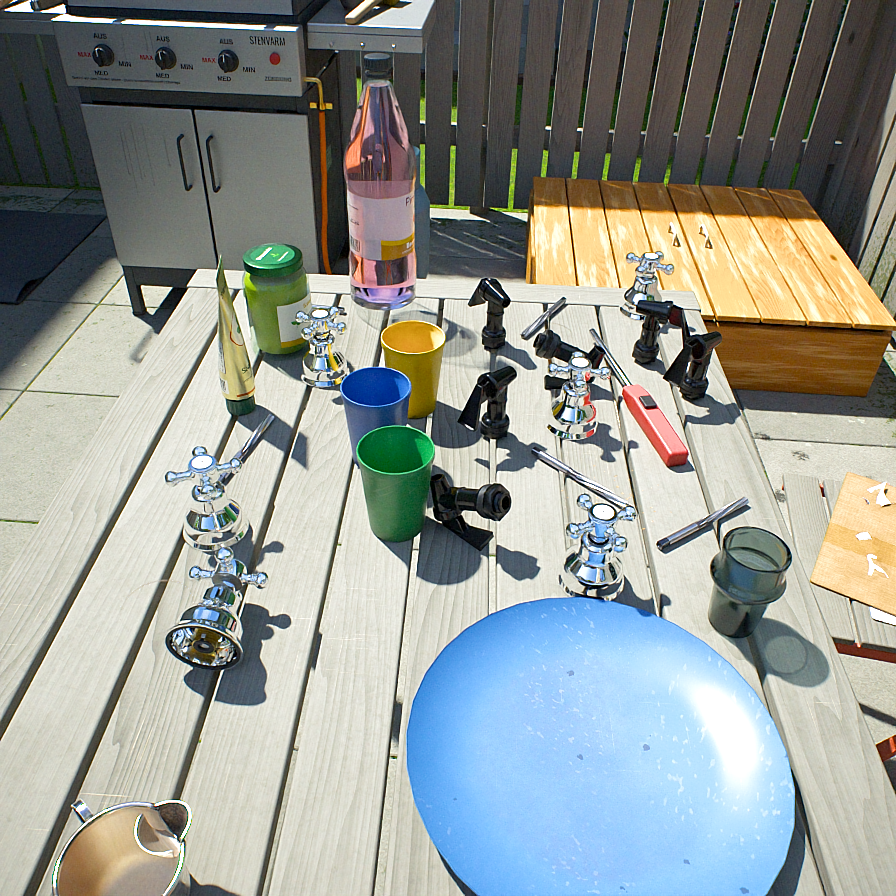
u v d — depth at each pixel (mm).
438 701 621
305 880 529
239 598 703
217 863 536
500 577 742
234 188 2265
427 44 2848
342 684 648
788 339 2206
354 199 1003
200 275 1199
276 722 620
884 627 1044
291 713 626
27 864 533
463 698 629
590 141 3011
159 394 957
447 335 1080
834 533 1174
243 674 653
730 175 3703
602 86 2889
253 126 2153
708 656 656
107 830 508
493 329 1036
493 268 2895
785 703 644
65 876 480
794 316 2184
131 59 2034
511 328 1099
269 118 2137
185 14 2024
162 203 2309
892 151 2552
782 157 2994
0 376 2282
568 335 1088
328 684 647
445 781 572
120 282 2741
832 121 2903
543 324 1110
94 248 2942
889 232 2551
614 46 2805
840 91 2840
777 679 662
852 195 2838
